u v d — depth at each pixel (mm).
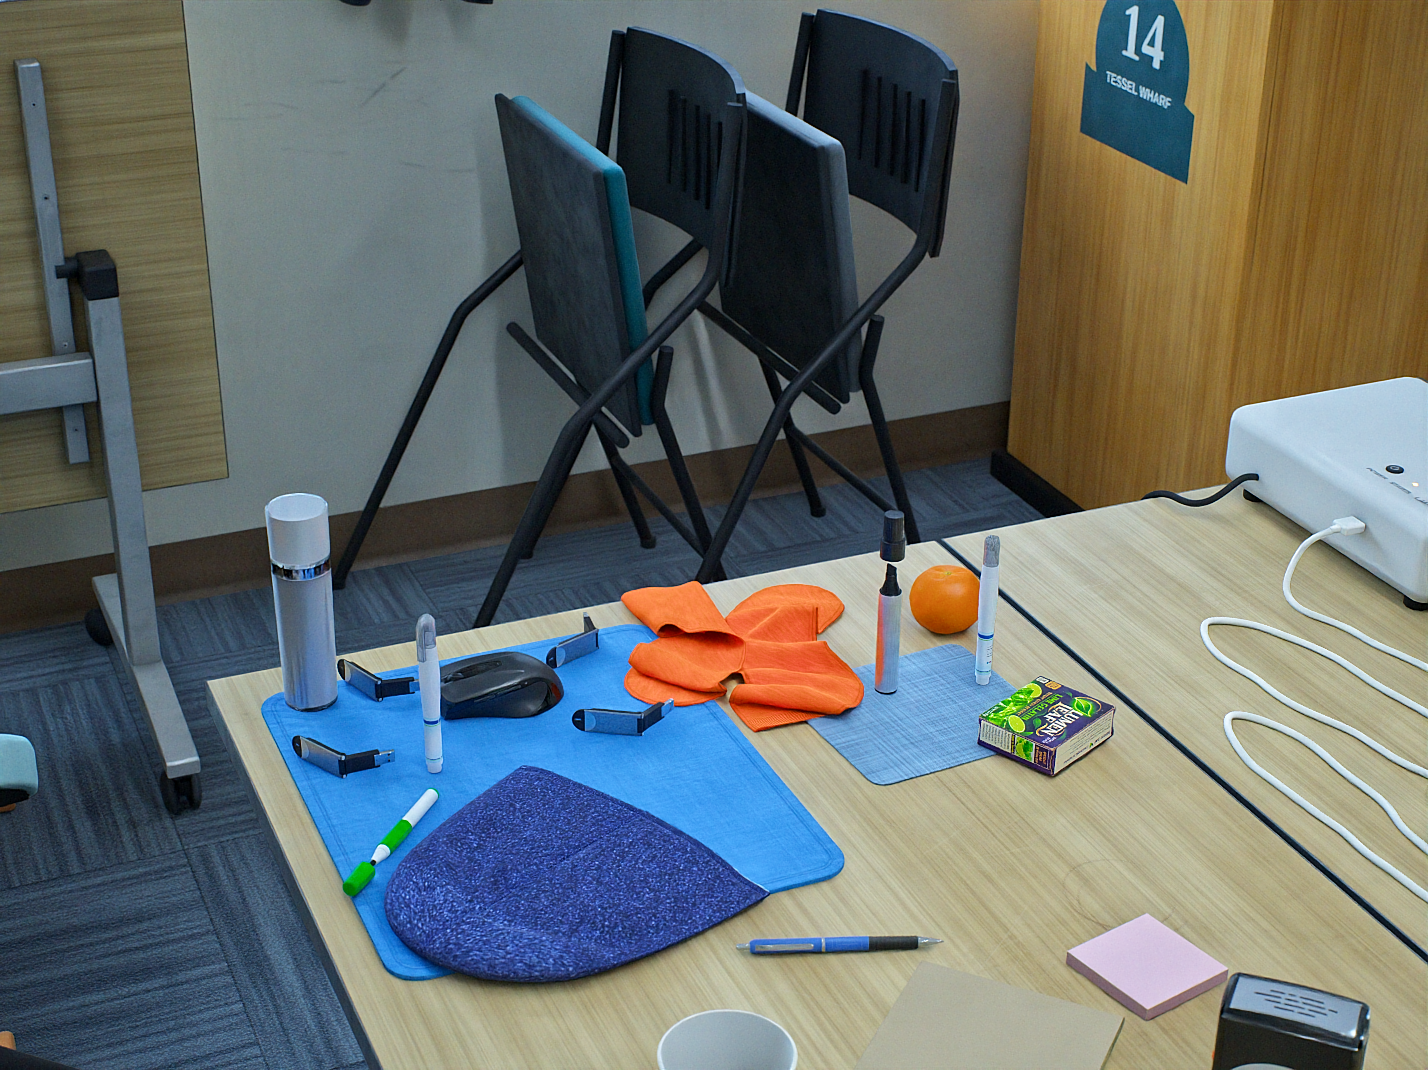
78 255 2891
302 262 3397
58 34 2792
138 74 2851
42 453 3007
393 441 3583
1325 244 3272
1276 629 1928
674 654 1874
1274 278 3260
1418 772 1729
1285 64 3110
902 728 1784
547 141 3110
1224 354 3302
